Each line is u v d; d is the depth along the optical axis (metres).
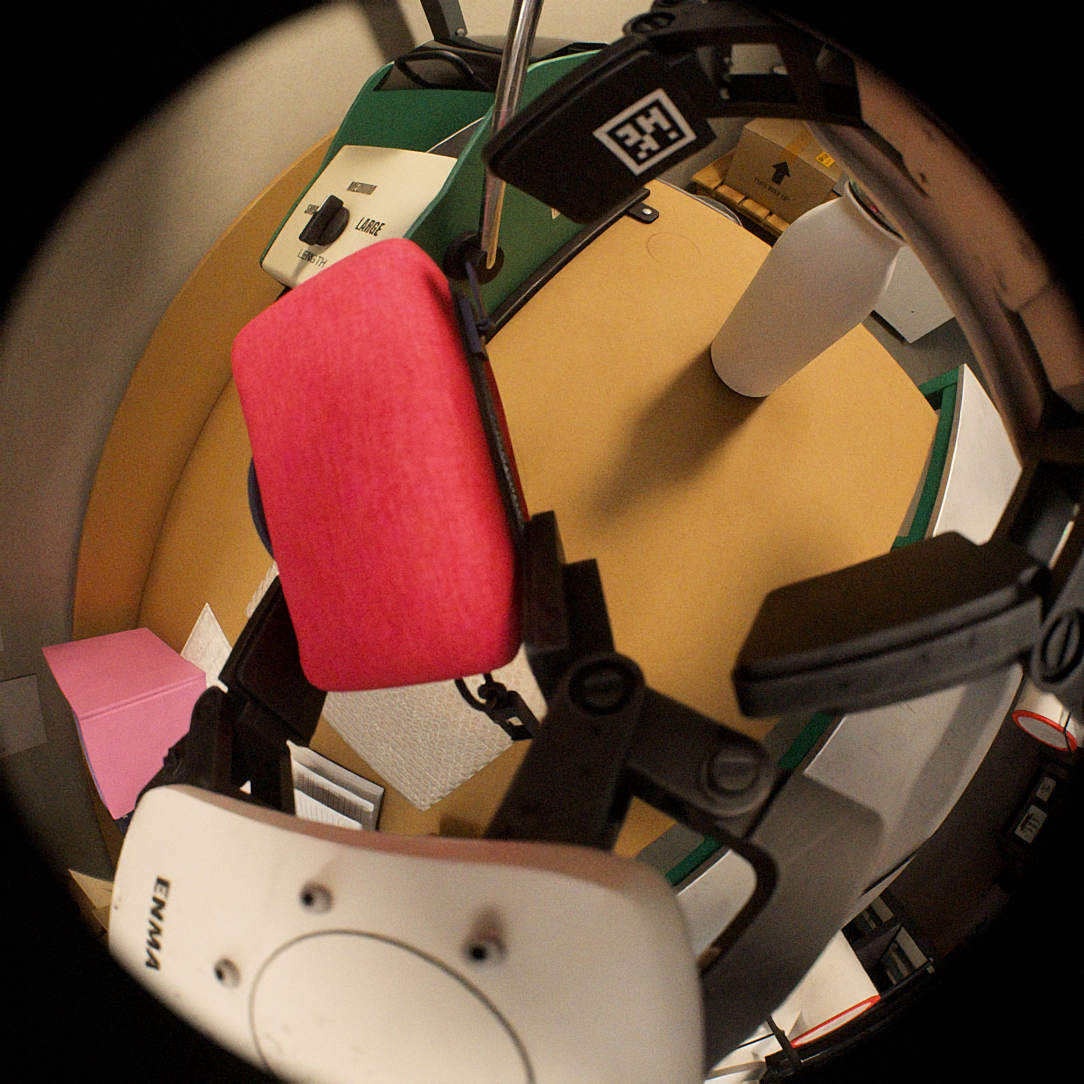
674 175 0.833
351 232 0.177
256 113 0.111
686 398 0.307
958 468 0.247
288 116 0.142
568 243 0.301
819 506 0.296
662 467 0.310
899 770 0.259
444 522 0.066
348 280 0.059
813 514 0.297
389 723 0.338
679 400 0.307
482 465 0.074
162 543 0.372
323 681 0.078
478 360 0.086
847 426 0.290
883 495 0.287
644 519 0.313
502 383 0.321
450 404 0.067
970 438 0.242
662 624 0.313
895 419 0.282
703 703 0.310
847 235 0.098
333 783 0.318
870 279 0.110
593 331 0.313
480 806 0.331
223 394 0.355
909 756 0.257
